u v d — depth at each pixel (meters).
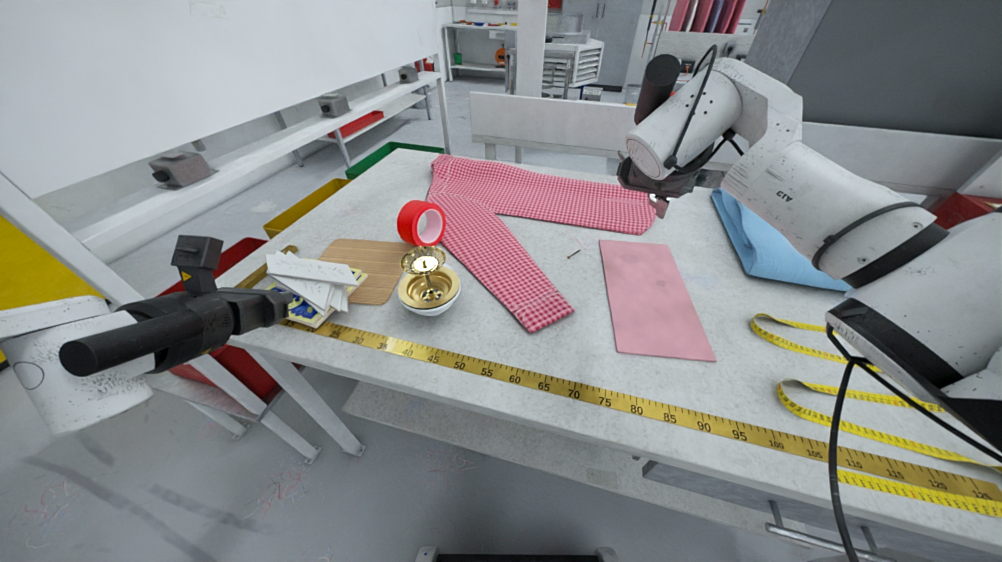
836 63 0.952
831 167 0.258
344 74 0.995
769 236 0.754
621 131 1.178
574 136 1.232
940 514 0.406
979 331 0.183
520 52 1.162
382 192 0.990
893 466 0.445
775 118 0.281
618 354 0.573
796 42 0.978
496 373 0.538
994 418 0.174
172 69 0.599
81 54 0.492
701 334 0.604
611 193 0.985
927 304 0.198
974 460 0.451
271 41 0.763
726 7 2.922
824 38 0.924
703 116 0.314
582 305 0.658
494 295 0.674
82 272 0.535
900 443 0.469
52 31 0.463
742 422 0.486
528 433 1.034
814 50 0.946
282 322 0.608
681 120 0.317
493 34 5.149
